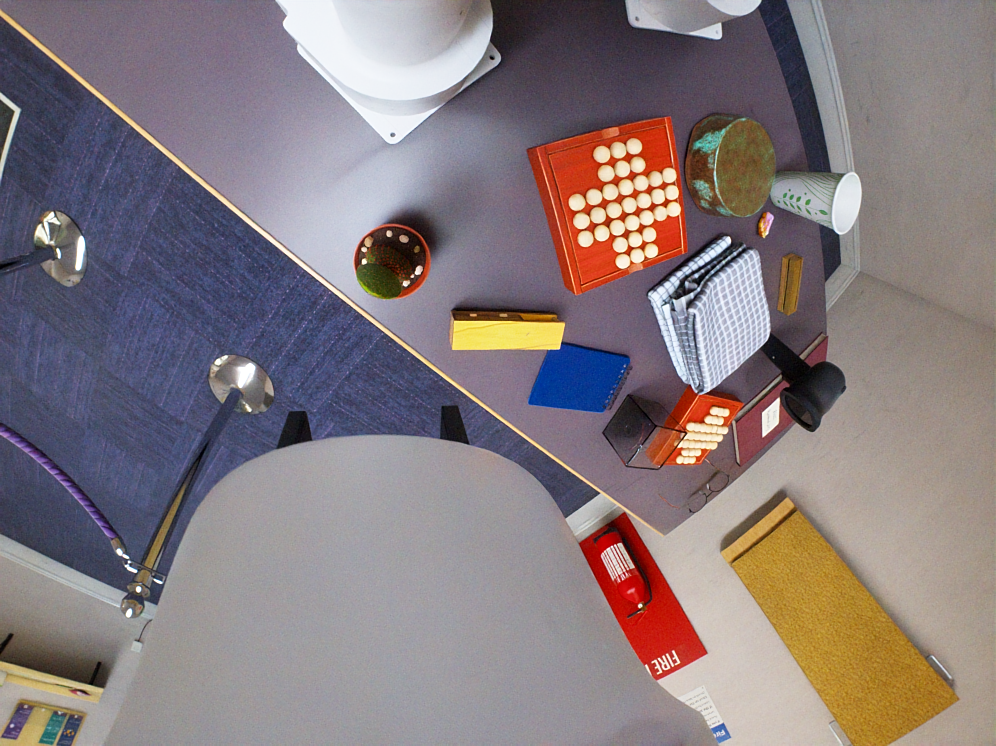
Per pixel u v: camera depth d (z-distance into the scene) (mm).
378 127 248
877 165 1013
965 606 553
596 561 1953
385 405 1473
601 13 224
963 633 517
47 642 1149
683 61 258
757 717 873
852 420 1300
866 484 1104
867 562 932
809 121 1125
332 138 248
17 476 1094
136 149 702
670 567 1638
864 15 595
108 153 668
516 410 455
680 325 380
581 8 220
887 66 661
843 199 292
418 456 51
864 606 813
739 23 234
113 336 980
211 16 158
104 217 764
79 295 850
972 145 560
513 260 348
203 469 1423
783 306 463
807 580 1048
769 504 1444
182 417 1253
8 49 367
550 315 378
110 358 1016
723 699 1021
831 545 1099
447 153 279
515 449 1795
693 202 351
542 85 259
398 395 1462
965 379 879
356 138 254
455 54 179
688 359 414
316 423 1440
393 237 260
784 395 421
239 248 997
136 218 815
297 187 262
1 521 1200
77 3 108
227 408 1103
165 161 762
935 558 716
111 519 1445
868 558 937
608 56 250
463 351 391
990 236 665
